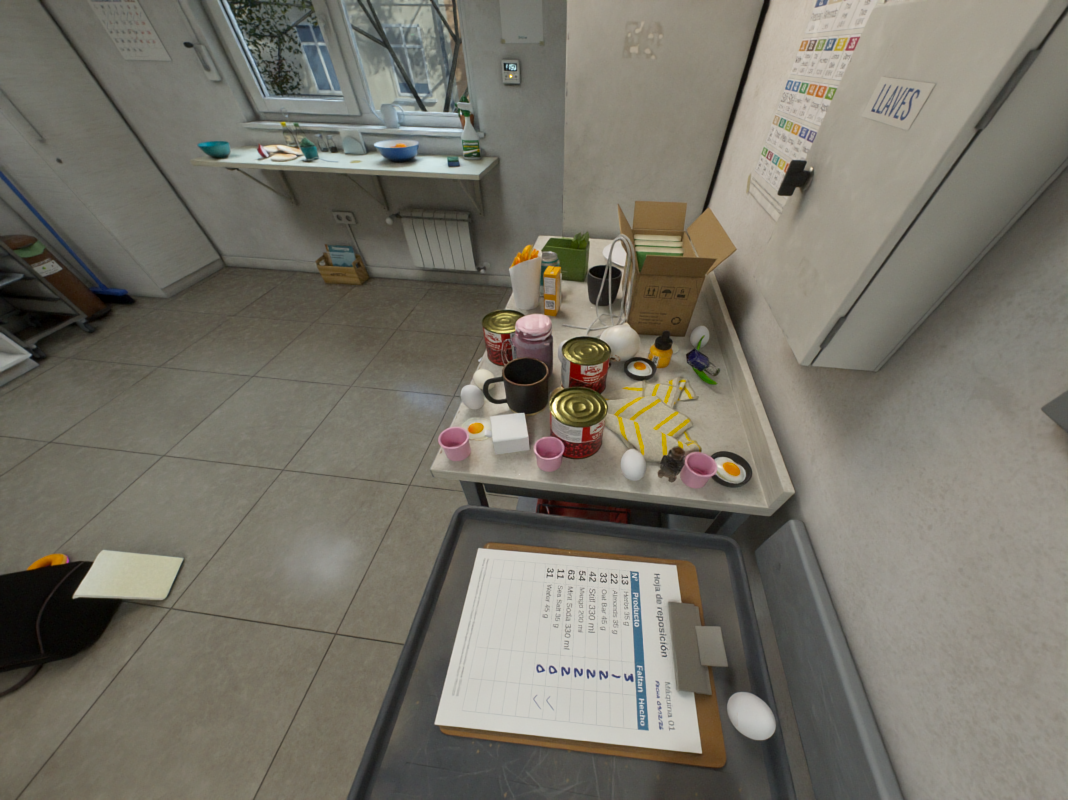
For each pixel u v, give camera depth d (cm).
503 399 68.9
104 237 236.4
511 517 57.5
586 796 37.3
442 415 189.8
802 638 46.4
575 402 59.7
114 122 228.4
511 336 74.2
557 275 87.2
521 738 40.1
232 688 109.2
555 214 245.2
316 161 208.8
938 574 32.4
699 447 62.9
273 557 136.8
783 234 49.8
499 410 70.6
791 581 50.0
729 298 92.6
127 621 121.3
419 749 39.6
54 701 106.5
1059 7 21.2
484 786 37.7
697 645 45.5
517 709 41.6
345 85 213.2
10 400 192.8
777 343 65.7
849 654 40.6
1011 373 28.5
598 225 131.1
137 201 243.8
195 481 159.6
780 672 53.8
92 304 245.2
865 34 37.3
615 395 72.2
